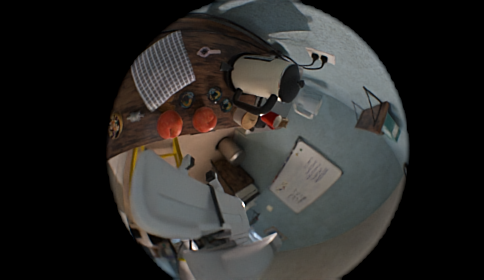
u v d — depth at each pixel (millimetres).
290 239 1410
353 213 638
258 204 1765
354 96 339
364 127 309
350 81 241
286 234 1452
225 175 1503
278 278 655
